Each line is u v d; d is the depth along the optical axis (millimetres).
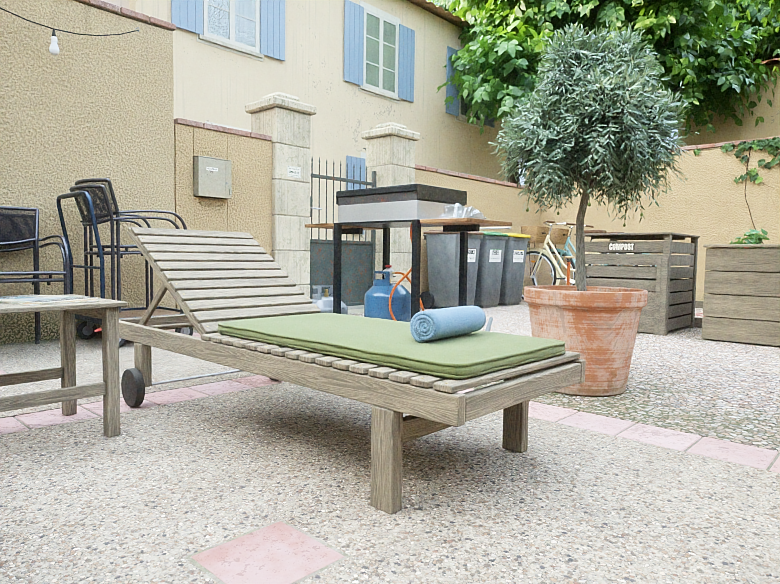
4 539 1190
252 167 4947
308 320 1967
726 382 2827
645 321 4628
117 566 1095
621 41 2422
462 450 1780
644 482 1546
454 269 6259
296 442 1832
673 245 4599
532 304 2606
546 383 1474
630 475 1595
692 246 4980
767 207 6717
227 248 2504
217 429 1954
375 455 1355
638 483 1539
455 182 7094
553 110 2517
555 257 8261
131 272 4241
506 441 1795
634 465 1673
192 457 1683
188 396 2398
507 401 1337
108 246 3597
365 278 6231
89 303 1772
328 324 1841
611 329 2428
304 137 5277
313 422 2052
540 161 2379
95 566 1094
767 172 6704
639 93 2319
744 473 1623
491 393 1284
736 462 1711
